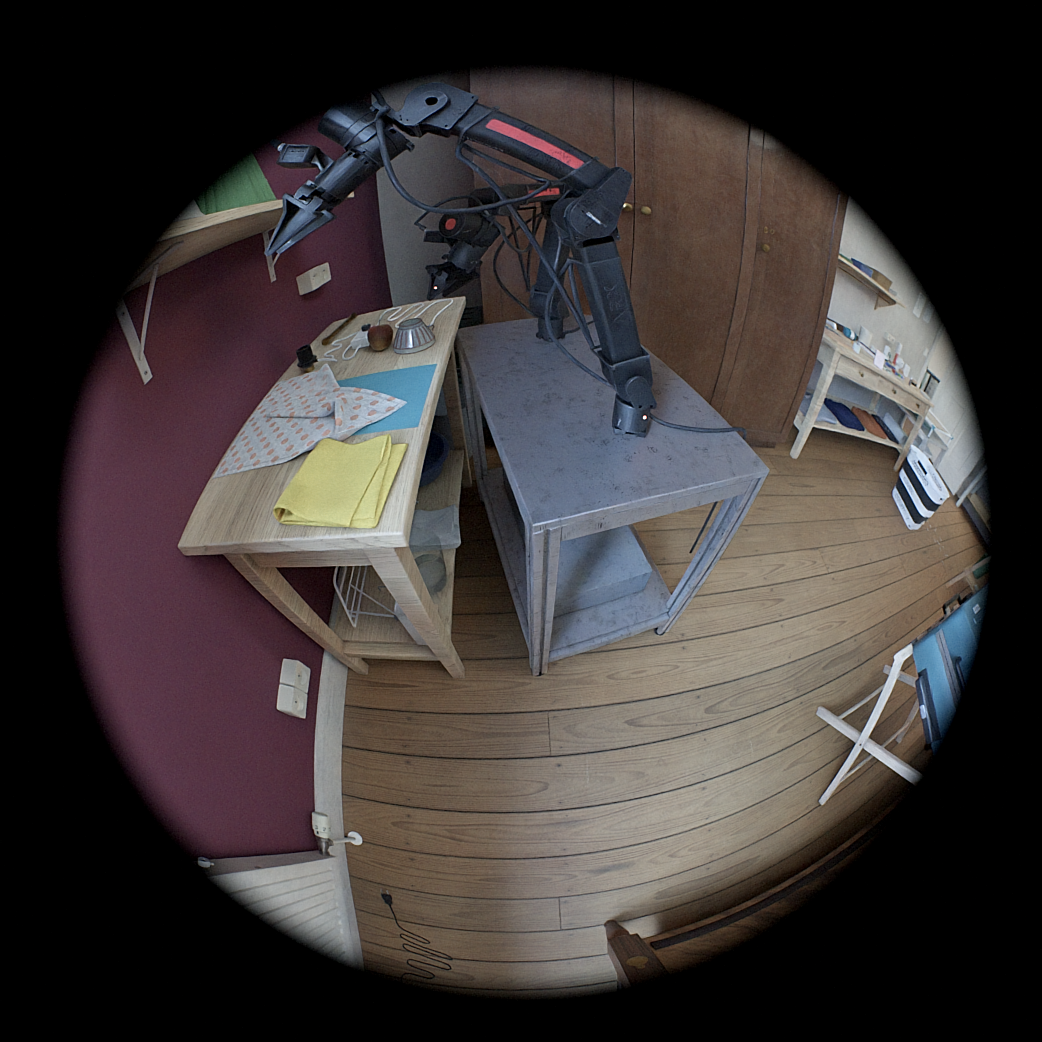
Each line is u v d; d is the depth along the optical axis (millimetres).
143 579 298
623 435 587
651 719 922
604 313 410
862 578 1127
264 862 286
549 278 692
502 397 663
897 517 1343
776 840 560
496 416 625
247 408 599
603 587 924
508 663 1052
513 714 955
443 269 524
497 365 748
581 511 489
